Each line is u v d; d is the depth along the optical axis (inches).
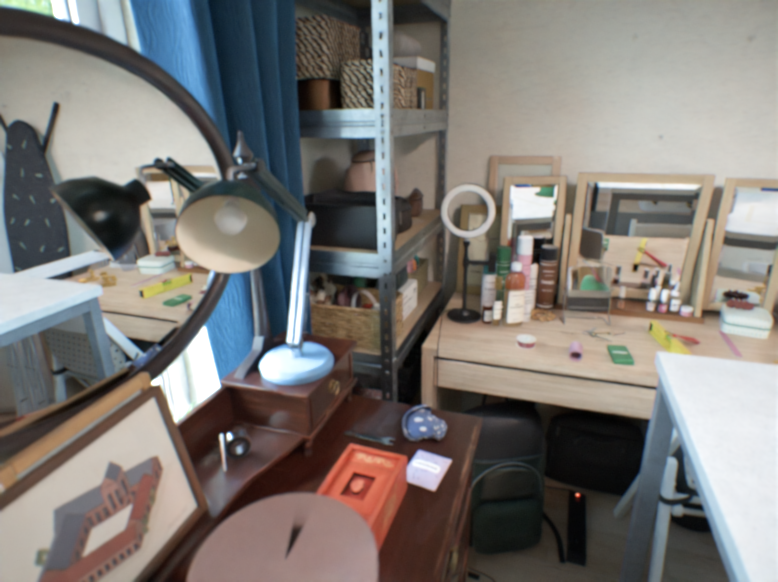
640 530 46.35
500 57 66.07
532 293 63.84
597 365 53.05
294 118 46.76
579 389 53.96
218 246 29.00
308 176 63.76
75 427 23.27
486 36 65.79
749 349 56.00
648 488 44.68
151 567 25.67
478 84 68.05
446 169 72.00
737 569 22.98
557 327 62.61
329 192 54.53
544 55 64.33
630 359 53.04
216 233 29.14
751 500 26.04
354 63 46.21
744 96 58.97
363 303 62.12
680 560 63.86
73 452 22.45
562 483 77.48
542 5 62.58
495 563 63.89
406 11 67.08
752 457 29.25
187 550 27.29
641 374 51.08
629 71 61.89
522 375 55.61
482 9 64.90
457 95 69.40
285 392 35.91
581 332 61.07
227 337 44.72
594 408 54.12
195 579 18.41
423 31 68.10
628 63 61.65
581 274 61.83
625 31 60.67
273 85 42.83
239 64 39.20
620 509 68.00
